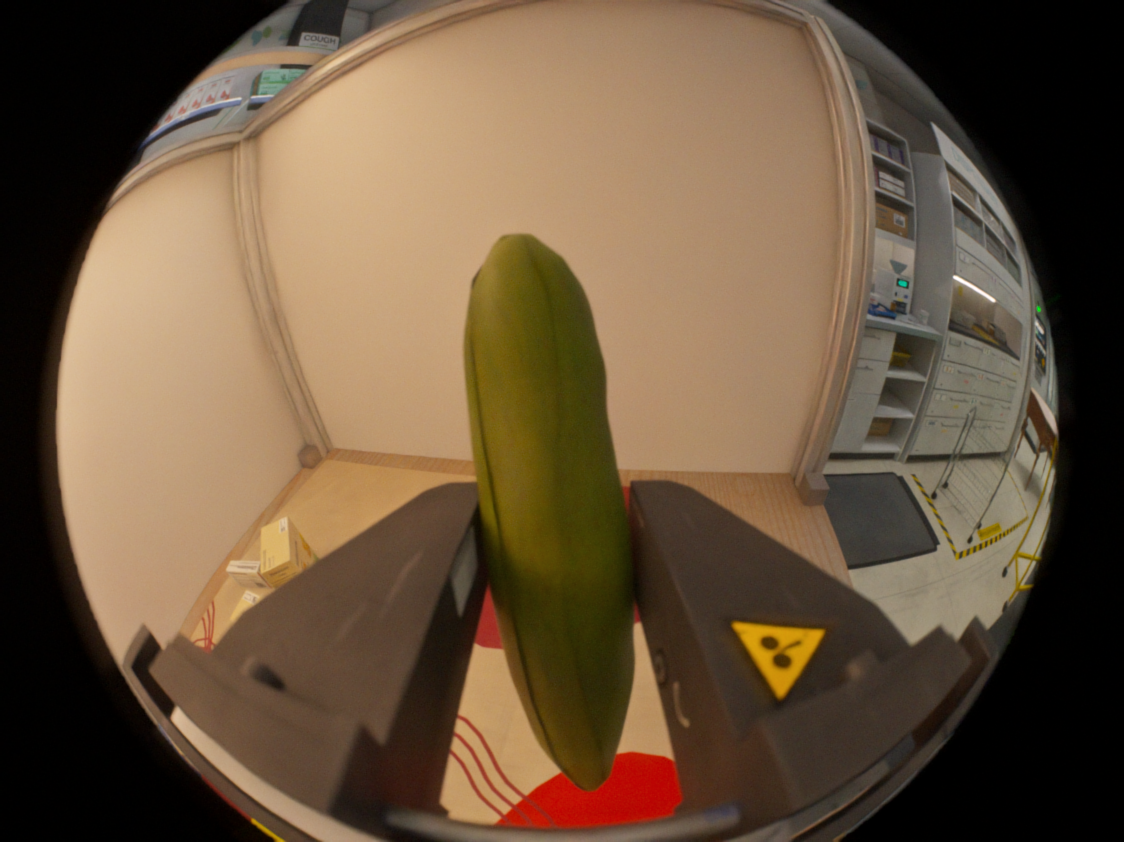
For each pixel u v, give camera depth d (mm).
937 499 1290
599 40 249
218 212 357
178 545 336
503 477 72
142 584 223
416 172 386
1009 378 916
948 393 1250
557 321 74
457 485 90
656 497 83
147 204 163
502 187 387
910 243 1191
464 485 90
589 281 438
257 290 488
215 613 337
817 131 250
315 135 351
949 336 1089
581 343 77
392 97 318
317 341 574
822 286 364
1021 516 668
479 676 319
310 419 657
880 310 1326
